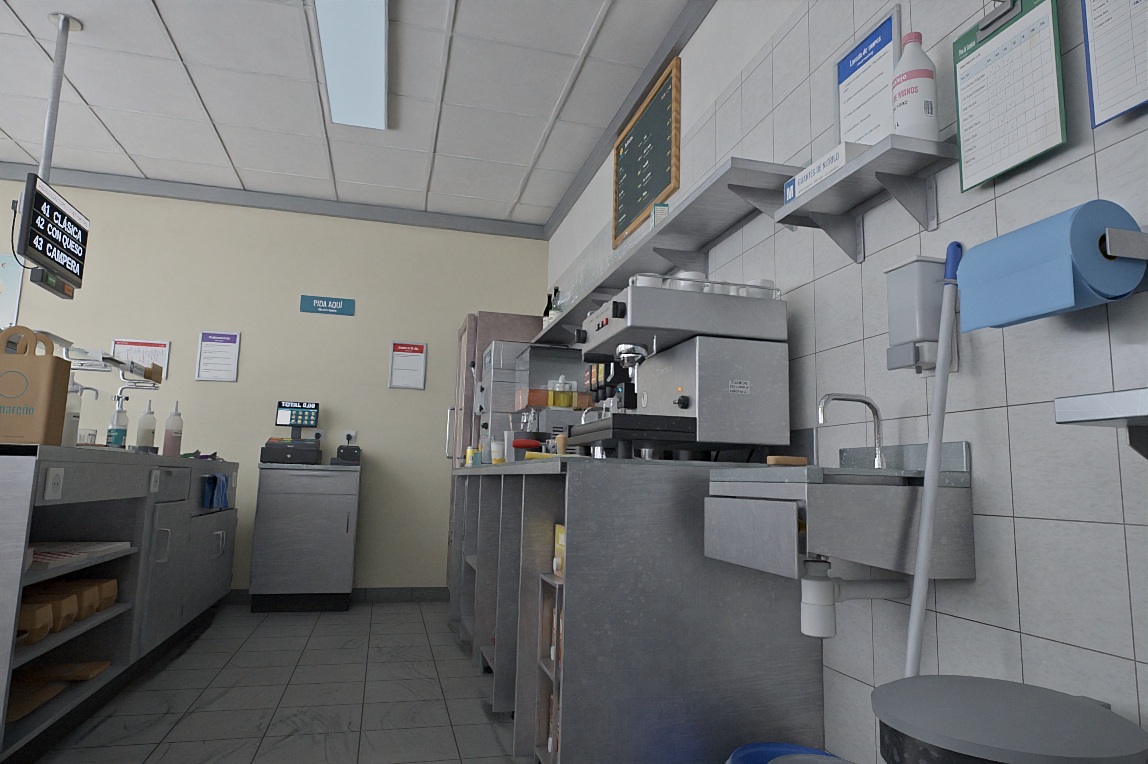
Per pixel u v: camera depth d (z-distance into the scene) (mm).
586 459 1706
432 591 4869
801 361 1975
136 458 2519
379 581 4793
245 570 4594
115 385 4538
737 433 1861
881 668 1590
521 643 2150
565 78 3412
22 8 2997
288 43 3193
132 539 2629
